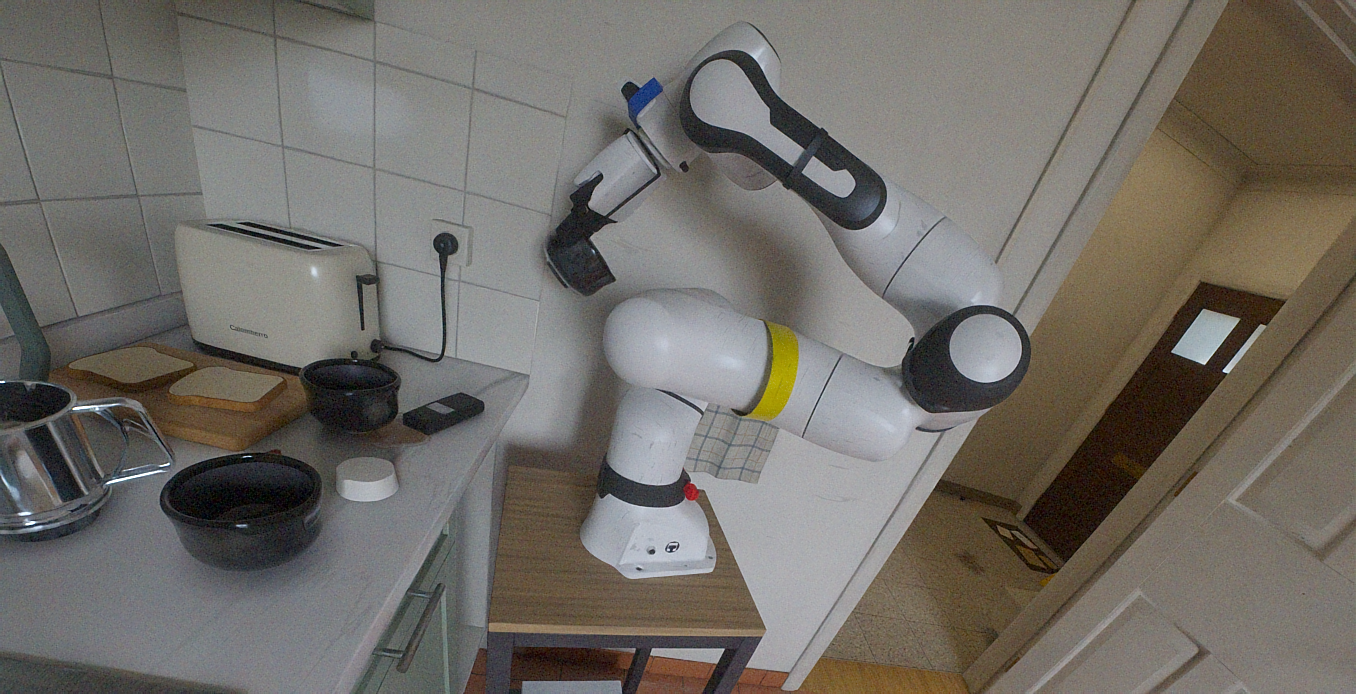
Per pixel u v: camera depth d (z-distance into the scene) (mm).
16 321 390
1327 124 1855
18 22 405
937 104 742
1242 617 1116
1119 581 1440
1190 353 2871
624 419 620
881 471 1192
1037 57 703
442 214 782
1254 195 2553
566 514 779
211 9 577
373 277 699
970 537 3338
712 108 459
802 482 1194
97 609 336
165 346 630
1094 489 3397
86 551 370
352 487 524
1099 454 3396
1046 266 902
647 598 679
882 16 666
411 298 859
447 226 768
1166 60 693
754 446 1048
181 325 727
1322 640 958
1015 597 2257
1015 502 4079
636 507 671
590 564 700
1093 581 1566
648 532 692
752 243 862
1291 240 2357
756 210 829
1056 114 754
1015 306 963
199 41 596
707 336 498
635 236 839
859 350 1001
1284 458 1081
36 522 343
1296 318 1105
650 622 643
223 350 679
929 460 1167
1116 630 1429
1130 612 1399
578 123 728
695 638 675
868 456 539
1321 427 1013
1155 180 2610
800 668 1628
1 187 441
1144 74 717
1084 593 1590
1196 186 2633
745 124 462
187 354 631
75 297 558
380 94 670
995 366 427
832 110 742
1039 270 914
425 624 545
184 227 588
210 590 385
